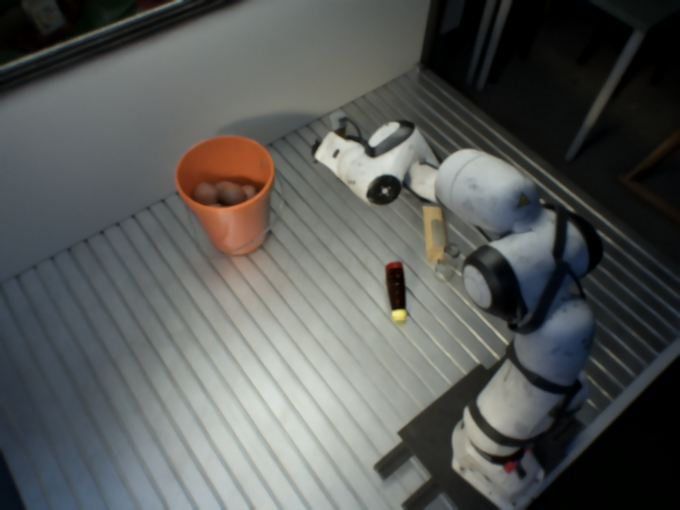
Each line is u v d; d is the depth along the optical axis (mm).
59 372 1372
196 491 1232
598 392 1387
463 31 3074
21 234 1432
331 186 1733
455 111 1936
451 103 1958
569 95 3099
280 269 1571
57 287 1504
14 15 2739
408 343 1445
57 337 1423
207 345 1424
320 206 1685
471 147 1842
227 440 1295
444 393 1326
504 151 1837
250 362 1402
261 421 1321
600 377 1409
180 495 1226
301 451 1286
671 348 1463
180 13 1242
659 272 1591
